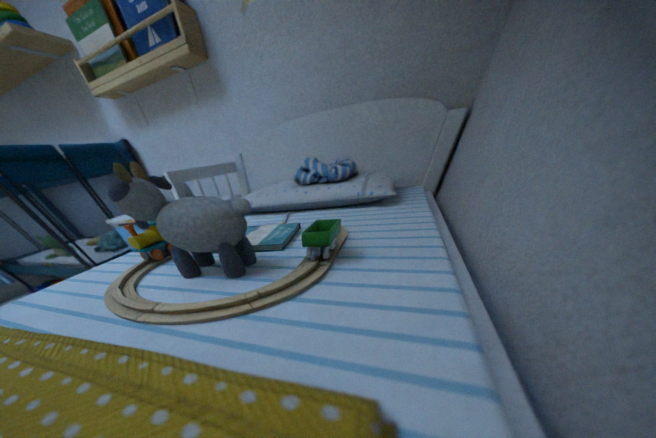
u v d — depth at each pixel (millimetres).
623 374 124
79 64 741
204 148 901
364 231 416
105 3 633
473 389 137
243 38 626
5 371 191
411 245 330
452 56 538
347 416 120
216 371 161
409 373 153
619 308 134
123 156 1016
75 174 844
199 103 784
